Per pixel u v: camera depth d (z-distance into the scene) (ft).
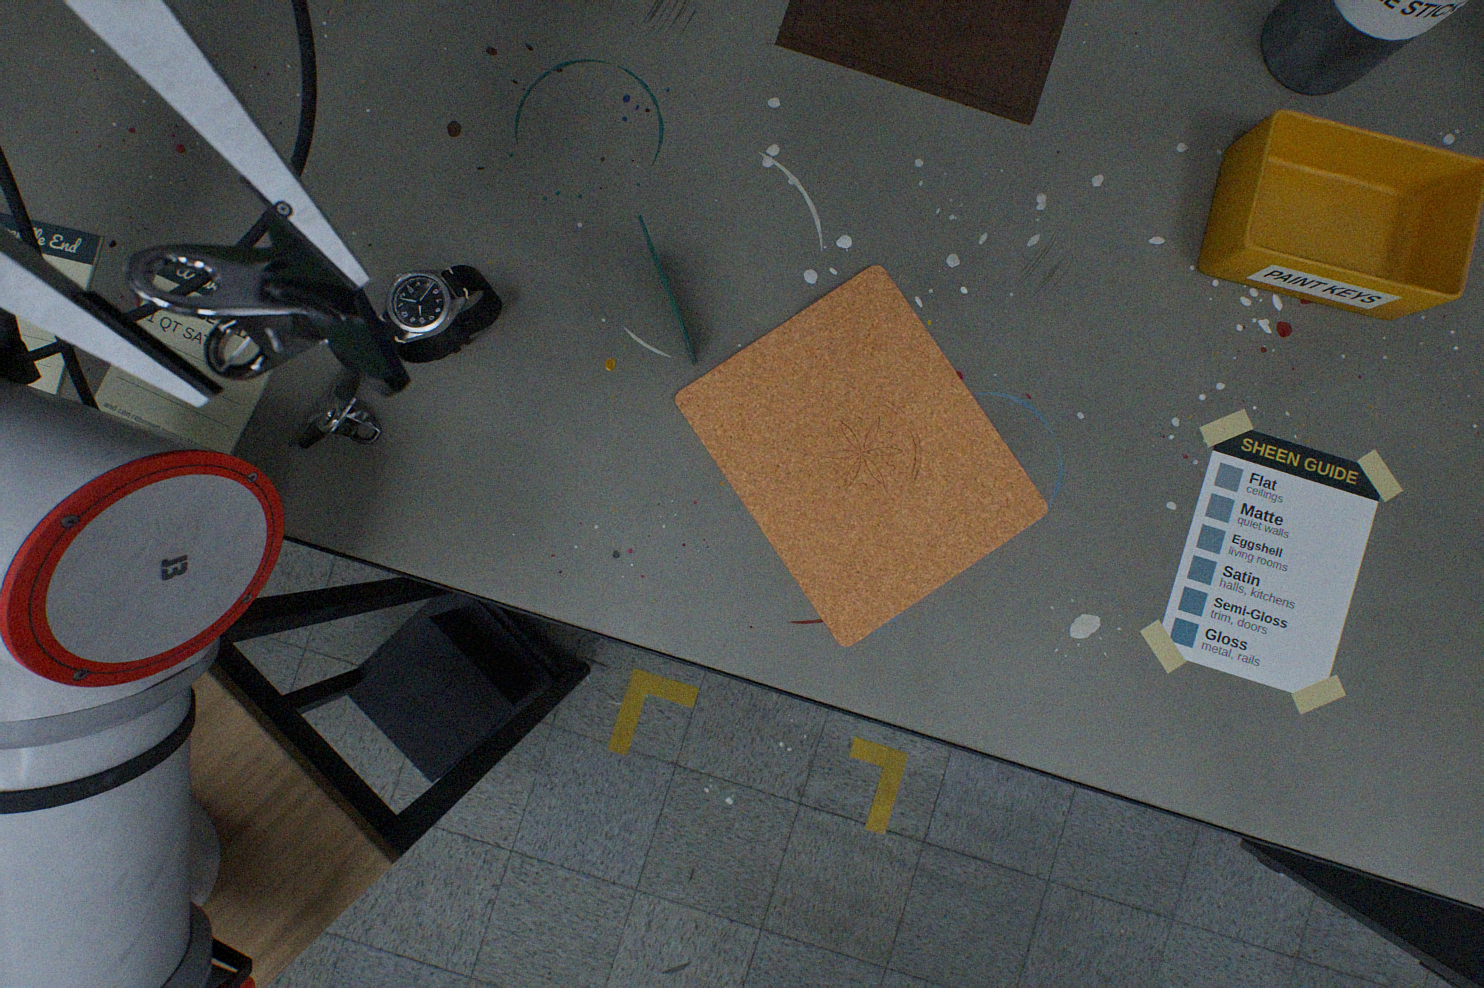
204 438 1.288
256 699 1.877
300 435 1.253
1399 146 1.214
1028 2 1.340
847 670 1.289
